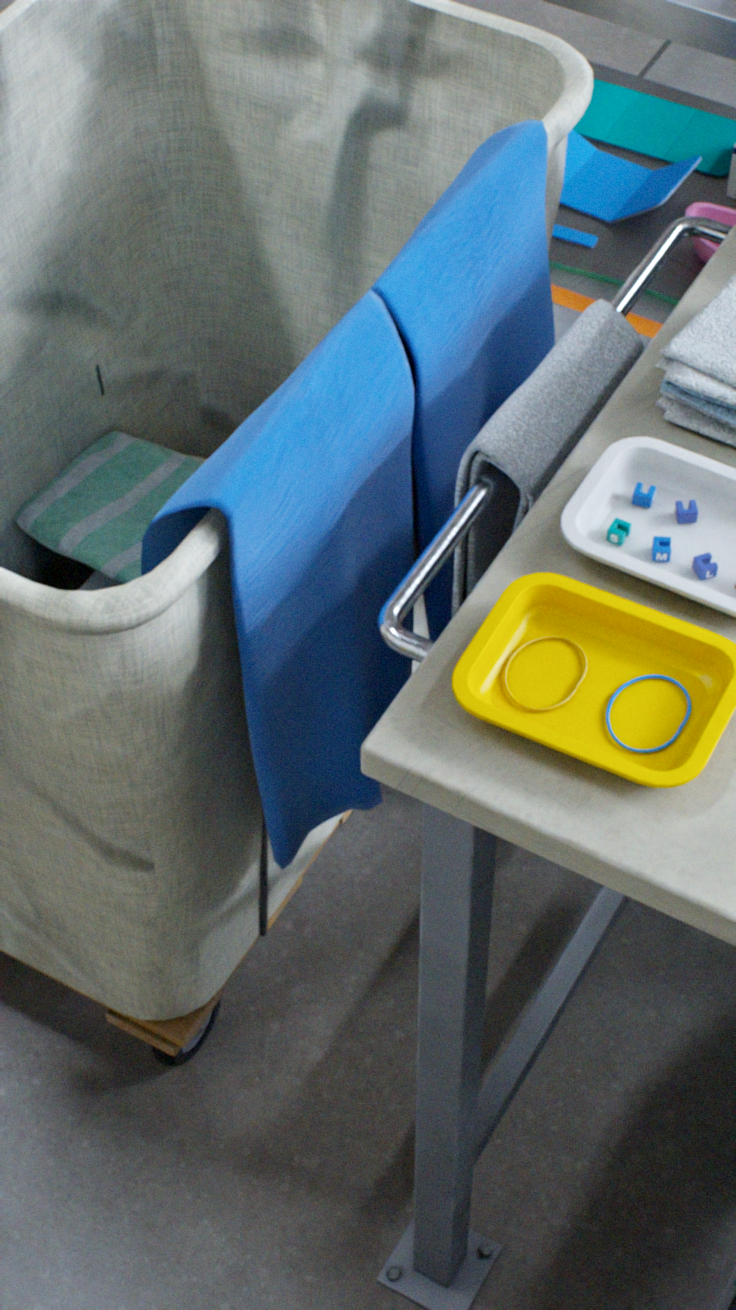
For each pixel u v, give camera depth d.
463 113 1.925
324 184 2.079
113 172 2.094
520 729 1.275
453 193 1.647
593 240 2.315
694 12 1.814
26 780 1.667
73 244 2.076
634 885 1.246
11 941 1.986
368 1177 2.033
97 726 1.541
